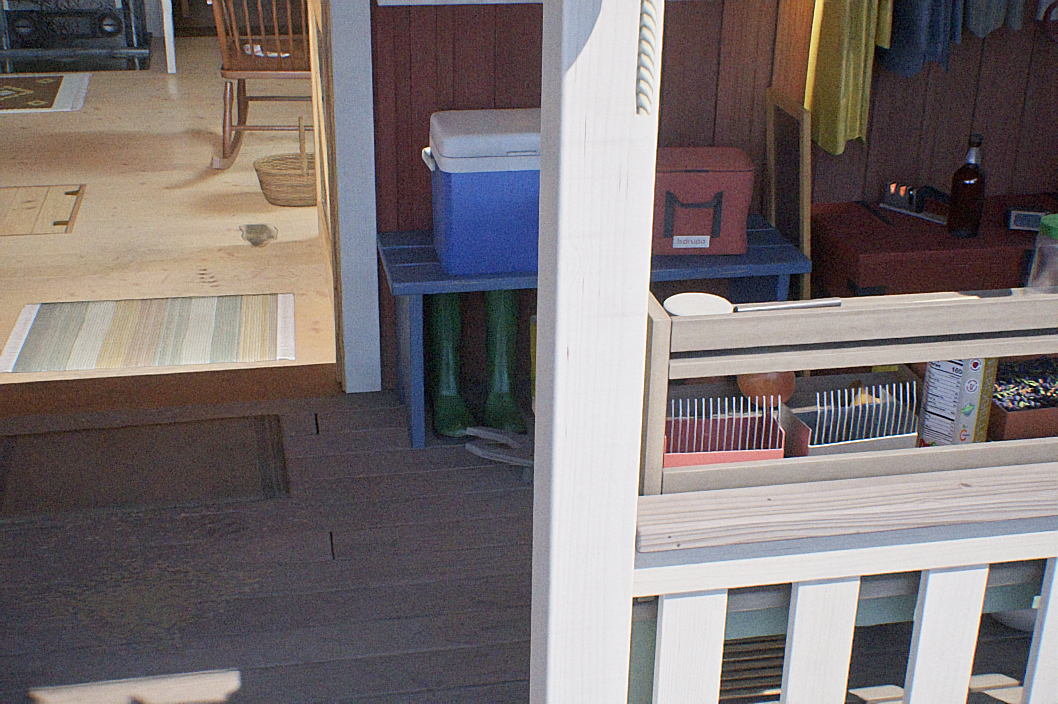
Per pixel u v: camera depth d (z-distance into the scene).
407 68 3.495
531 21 3.506
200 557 3.016
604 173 1.257
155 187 5.479
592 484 1.384
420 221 3.659
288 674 2.644
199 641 2.736
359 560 3.014
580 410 1.348
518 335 3.842
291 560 3.010
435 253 3.478
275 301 4.377
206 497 3.242
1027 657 1.984
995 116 3.852
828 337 1.454
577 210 1.267
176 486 3.287
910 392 2.056
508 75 3.538
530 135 3.232
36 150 5.939
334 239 3.673
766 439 1.614
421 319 3.360
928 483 1.510
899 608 1.654
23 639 2.733
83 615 2.809
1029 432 1.851
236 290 4.473
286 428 3.585
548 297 1.331
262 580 2.937
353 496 3.269
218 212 5.203
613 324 1.319
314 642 2.739
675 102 3.649
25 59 7.582
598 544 1.413
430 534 3.118
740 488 1.494
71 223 5.060
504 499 3.266
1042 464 1.554
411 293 3.299
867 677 1.936
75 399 3.711
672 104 3.650
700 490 1.499
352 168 3.539
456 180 3.237
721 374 1.447
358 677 2.639
